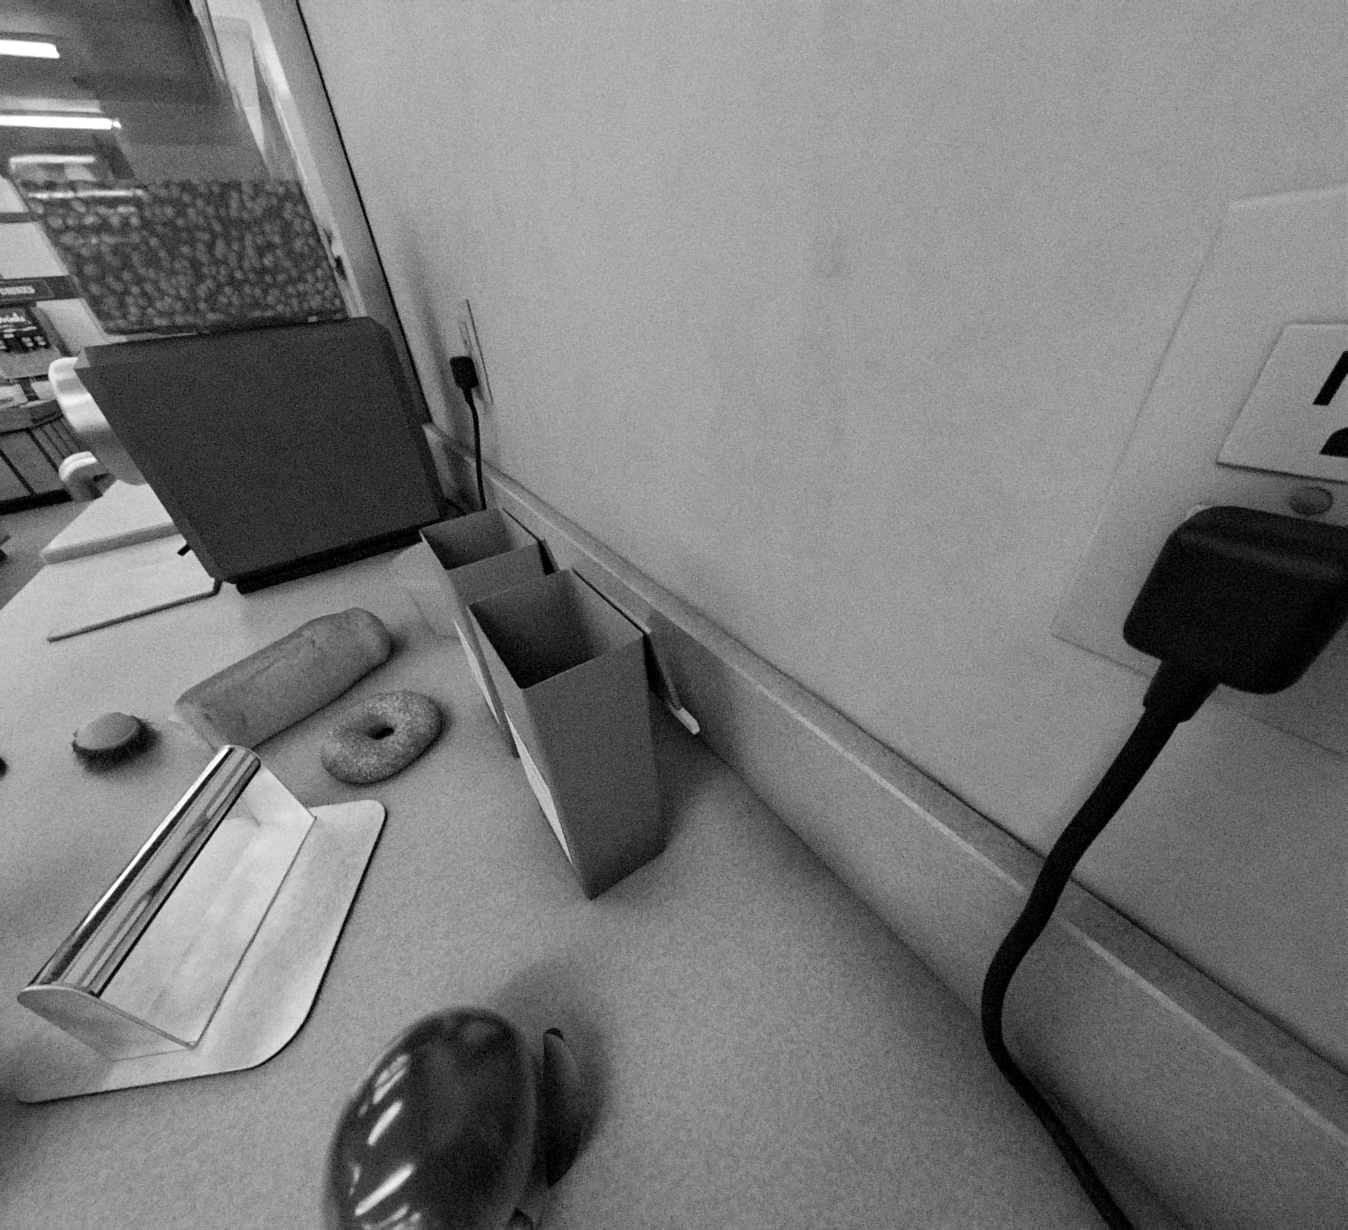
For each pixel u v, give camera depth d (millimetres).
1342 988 137
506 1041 194
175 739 443
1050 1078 208
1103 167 120
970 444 168
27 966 291
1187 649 116
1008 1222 184
